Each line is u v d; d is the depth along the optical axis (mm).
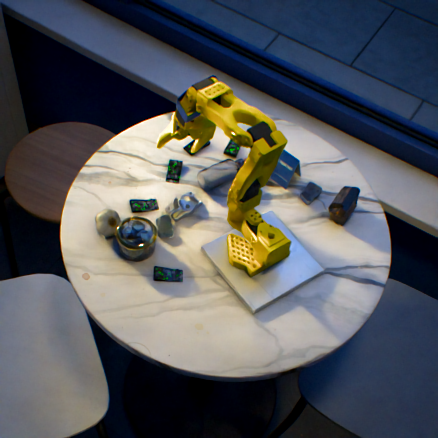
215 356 1101
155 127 1338
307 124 1634
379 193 1542
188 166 1295
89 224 1213
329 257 1212
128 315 1128
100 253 1185
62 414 1335
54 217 1571
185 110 1082
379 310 1502
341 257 1214
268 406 1842
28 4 1774
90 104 1940
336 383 1408
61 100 2005
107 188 1256
